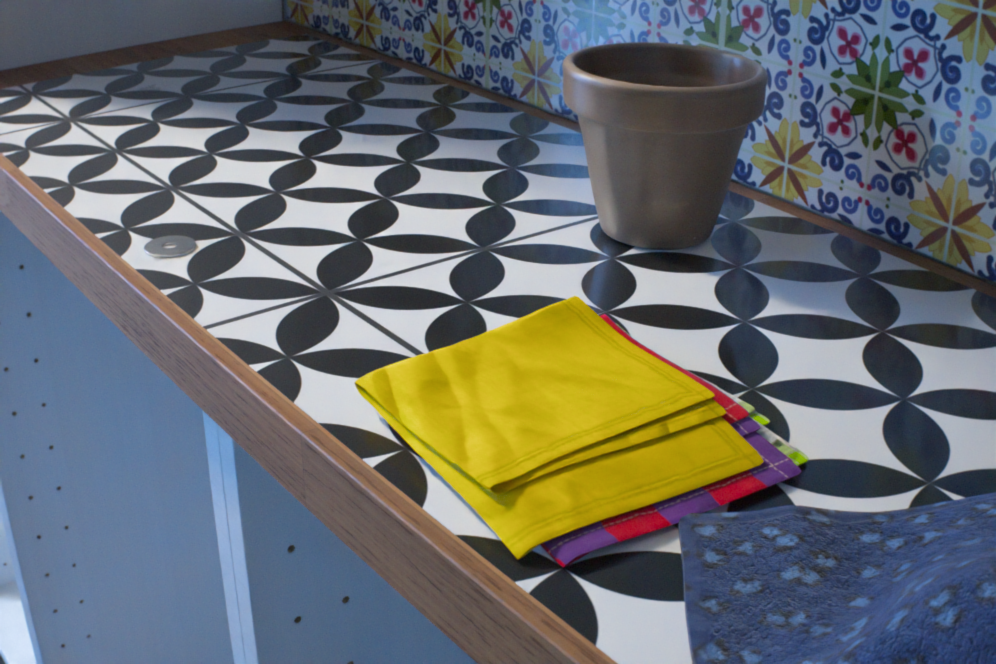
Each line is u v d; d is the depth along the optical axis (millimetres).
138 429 1282
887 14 668
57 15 1088
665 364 533
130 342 1240
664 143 646
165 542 1354
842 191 730
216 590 1423
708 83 718
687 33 799
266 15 1222
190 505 1358
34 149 856
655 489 462
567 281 653
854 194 723
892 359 576
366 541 488
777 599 408
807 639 384
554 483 457
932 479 481
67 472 1246
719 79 713
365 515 483
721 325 607
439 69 1038
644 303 629
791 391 547
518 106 951
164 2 1150
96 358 1222
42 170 813
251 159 830
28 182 793
